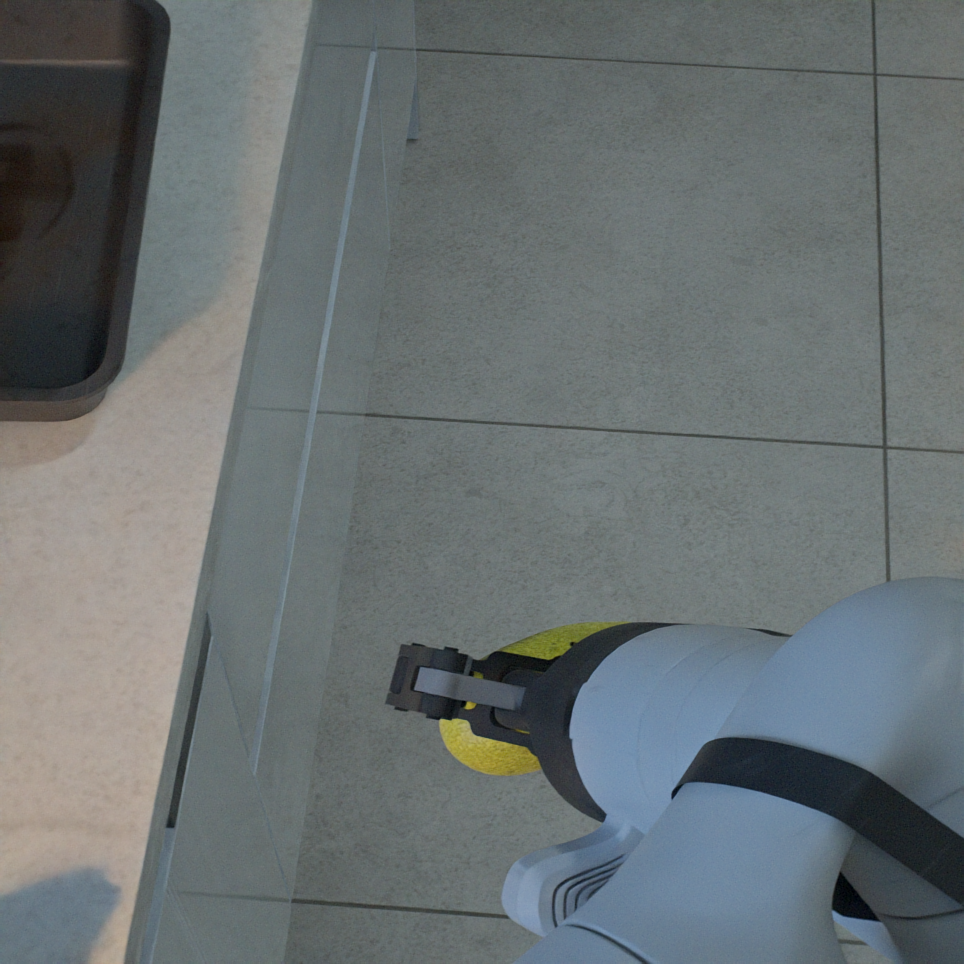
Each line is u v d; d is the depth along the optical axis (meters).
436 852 1.893
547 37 2.498
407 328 2.243
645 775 0.552
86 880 0.948
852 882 0.447
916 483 2.125
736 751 0.428
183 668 1.016
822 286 2.275
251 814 1.442
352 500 2.115
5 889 0.945
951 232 2.319
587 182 2.364
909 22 2.511
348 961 1.834
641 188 2.358
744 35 2.499
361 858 1.890
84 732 0.991
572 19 2.516
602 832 0.597
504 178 2.368
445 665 0.657
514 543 2.085
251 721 1.411
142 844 0.958
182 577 1.041
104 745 0.987
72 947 0.929
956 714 0.414
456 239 2.315
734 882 0.401
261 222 1.176
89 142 1.209
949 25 2.508
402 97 2.153
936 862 0.407
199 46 1.257
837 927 1.851
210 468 1.079
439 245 2.310
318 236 1.557
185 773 1.164
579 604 2.043
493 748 0.740
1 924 0.936
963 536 2.088
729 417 2.173
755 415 2.175
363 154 1.823
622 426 2.167
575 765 0.605
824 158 2.384
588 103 2.435
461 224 2.328
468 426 2.168
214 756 1.256
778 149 2.392
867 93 2.443
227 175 1.196
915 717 0.411
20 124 1.216
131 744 0.987
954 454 2.145
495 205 2.344
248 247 1.165
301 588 1.631
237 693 1.336
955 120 2.418
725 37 2.497
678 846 0.417
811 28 2.506
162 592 1.036
